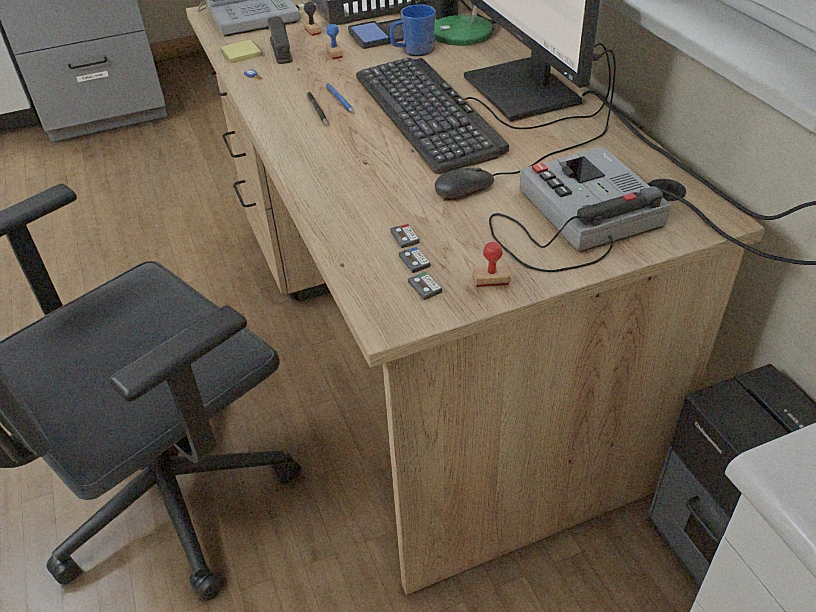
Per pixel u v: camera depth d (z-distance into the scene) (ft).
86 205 8.912
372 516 5.777
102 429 4.518
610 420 4.925
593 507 5.592
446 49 6.010
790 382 4.789
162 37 11.510
